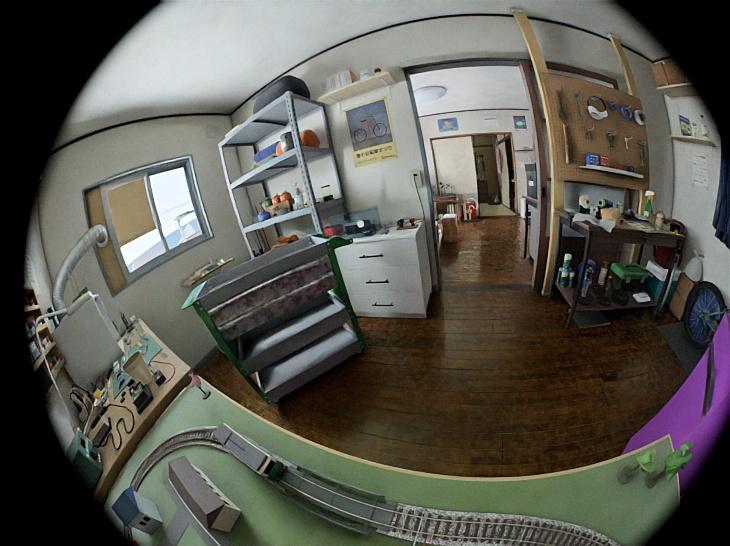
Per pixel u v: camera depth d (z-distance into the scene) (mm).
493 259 2233
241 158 1698
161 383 310
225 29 331
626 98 422
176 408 271
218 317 727
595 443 459
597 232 759
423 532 115
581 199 829
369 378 1153
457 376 1047
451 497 148
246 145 1478
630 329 847
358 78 1110
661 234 528
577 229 904
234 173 1700
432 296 1808
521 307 1415
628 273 904
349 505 152
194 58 409
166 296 1126
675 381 357
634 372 607
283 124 1388
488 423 765
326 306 1346
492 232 3118
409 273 1380
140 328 564
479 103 2718
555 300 1374
